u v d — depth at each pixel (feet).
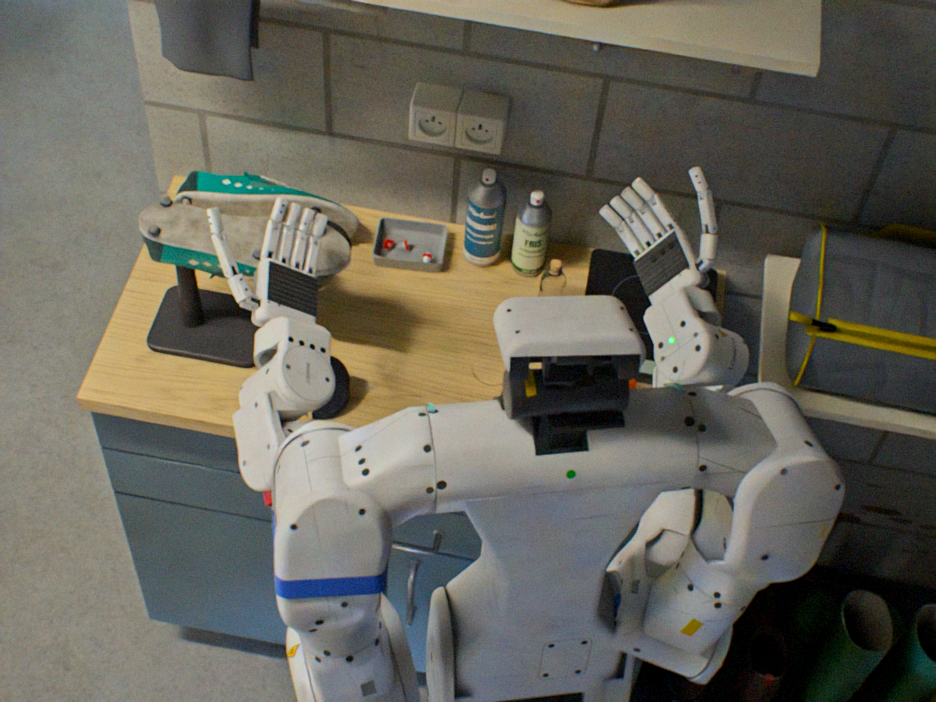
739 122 6.205
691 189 6.588
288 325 5.227
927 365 5.950
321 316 6.643
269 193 6.746
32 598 8.633
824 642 7.960
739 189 6.532
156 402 6.271
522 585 4.476
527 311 3.987
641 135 6.371
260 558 7.350
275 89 6.550
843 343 5.984
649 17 4.869
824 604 8.762
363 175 6.912
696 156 6.414
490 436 4.072
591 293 6.756
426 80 6.336
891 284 6.117
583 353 3.840
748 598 4.565
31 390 9.601
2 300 10.073
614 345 3.839
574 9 4.868
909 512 8.423
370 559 4.061
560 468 4.093
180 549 7.433
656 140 6.379
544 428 4.103
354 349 6.533
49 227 10.538
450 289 6.802
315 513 3.959
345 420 6.279
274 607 7.801
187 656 8.463
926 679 7.575
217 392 6.328
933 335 5.963
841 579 9.046
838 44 5.773
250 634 8.153
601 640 4.806
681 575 4.602
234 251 5.897
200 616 8.076
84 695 8.267
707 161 6.427
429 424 4.080
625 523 4.309
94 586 8.712
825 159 6.289
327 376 5.243
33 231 10.503
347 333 6.589
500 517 4.184
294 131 6.751
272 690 8.364
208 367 6.412
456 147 6.643
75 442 9.362
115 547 8.891
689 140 6.343
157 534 7.340
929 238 6.412
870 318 6.006
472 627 4.765
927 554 8.761
